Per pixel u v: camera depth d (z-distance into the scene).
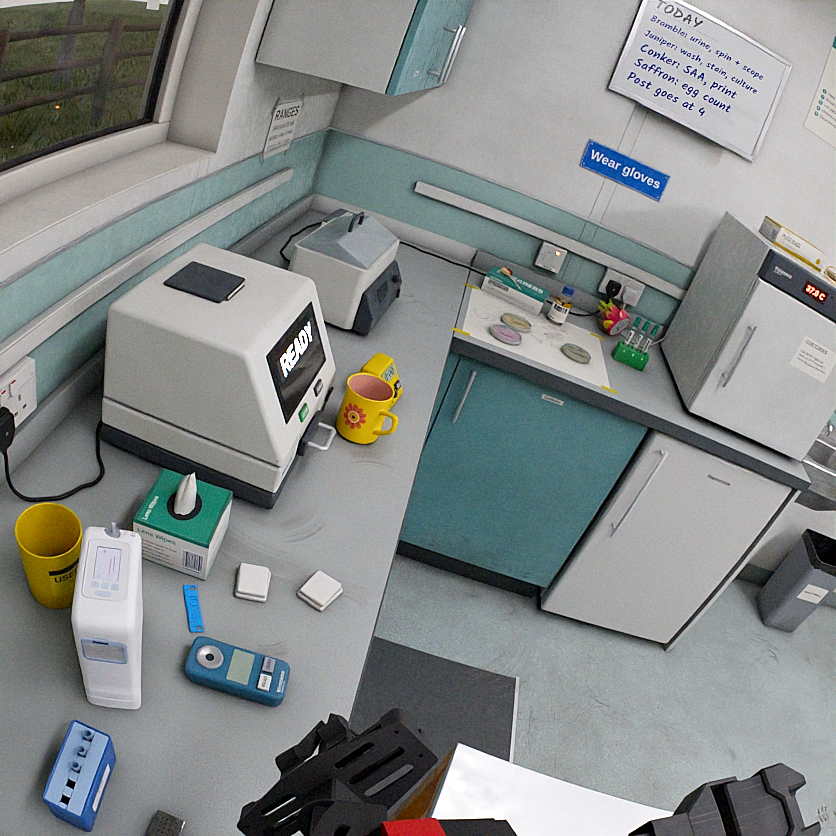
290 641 0.785
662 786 1.689
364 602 0.881
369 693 1.730
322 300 1.458
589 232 2.062
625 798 1.628
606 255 2.077
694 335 1.864
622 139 1.876
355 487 1.074
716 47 1.626
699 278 1.949
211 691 0.683
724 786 0.361
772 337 1.583
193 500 0.808
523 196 2.036
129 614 0.548
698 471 1.784
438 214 2.113
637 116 1.825
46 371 0.873
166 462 0.935
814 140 1.717
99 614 0.533
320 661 0.775
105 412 0.905
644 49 1.687
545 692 1.918
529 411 1.792
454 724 1.724
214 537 0.799
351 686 0.759
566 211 2.036
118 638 0.541
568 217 2.047
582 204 2.017
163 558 0.798
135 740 0.589
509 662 1.984
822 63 1.555
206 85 1.135
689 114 1.773
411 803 0.878
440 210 2.105
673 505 1.860
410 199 2.099
